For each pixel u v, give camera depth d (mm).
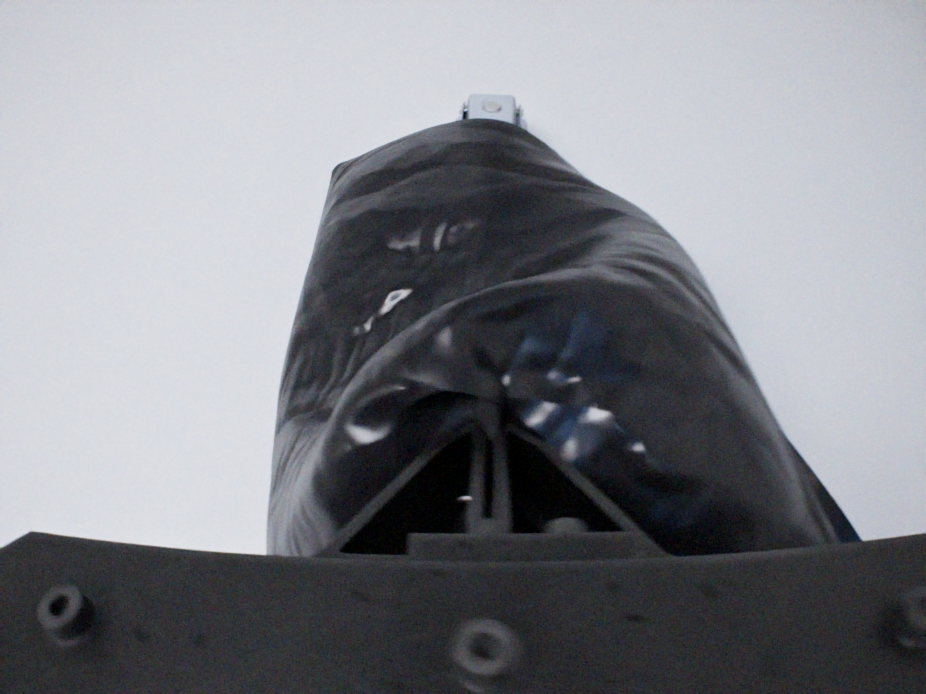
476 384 109
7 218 278
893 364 238
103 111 304
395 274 202
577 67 304
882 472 220
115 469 228
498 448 101
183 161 286
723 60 307
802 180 275
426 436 117
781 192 272
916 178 277
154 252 266
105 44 327
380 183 224
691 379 118
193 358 245
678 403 116
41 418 236
